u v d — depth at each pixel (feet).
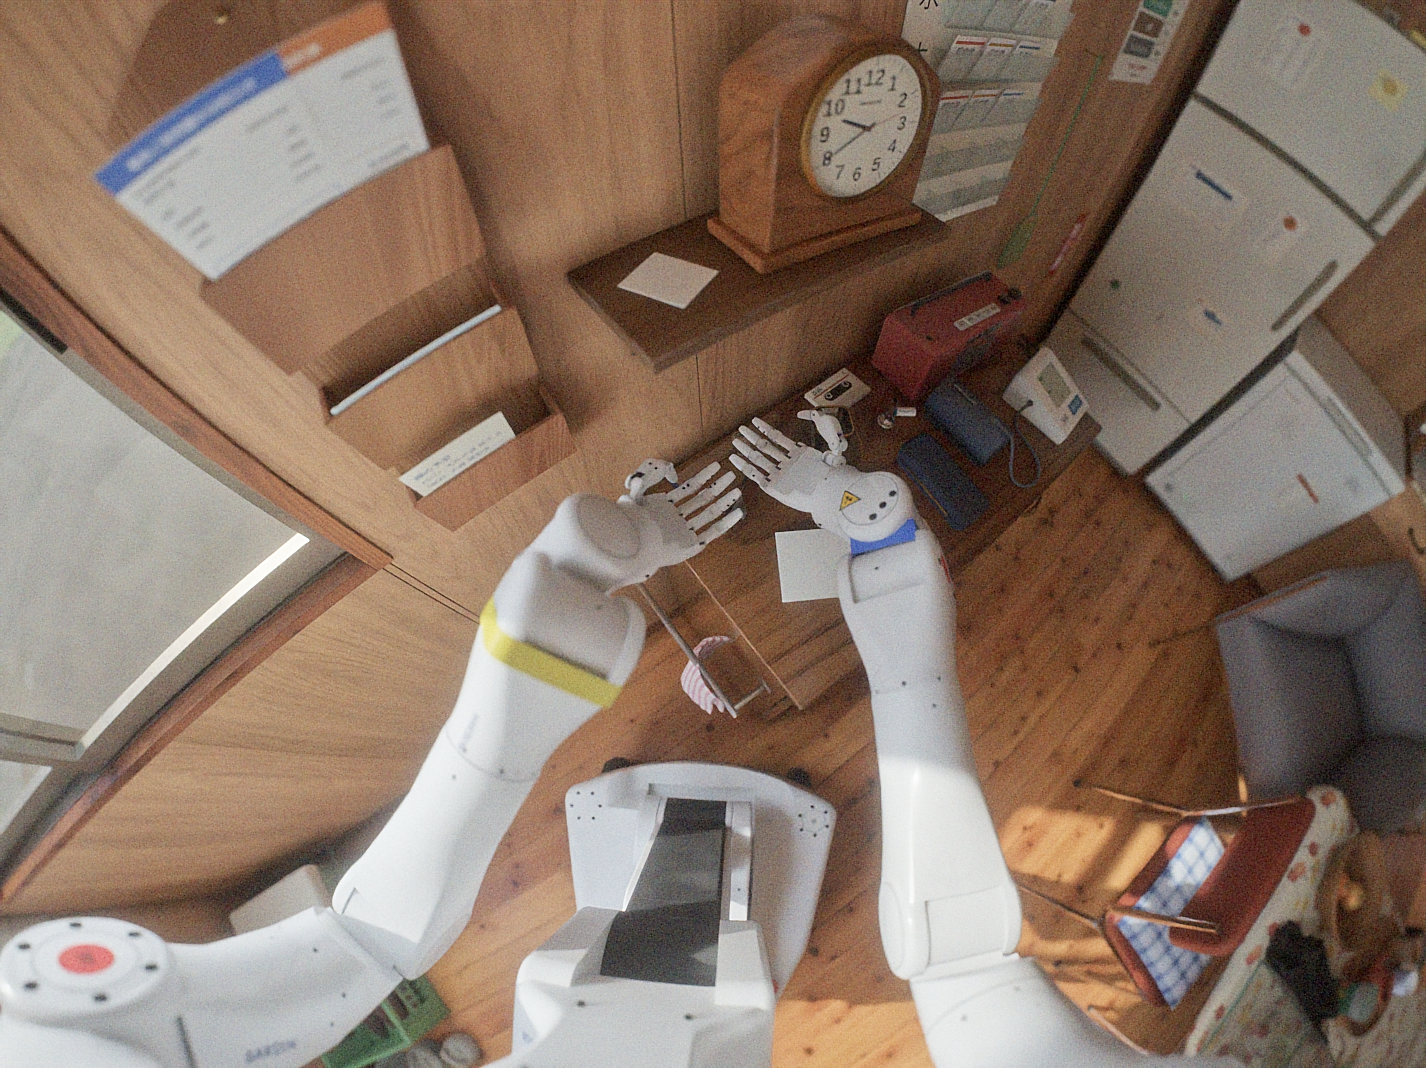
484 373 1.226
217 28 0.311
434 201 0.773
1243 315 3.002
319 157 0.528
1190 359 3.732
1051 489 5.315
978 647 4.576
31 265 0.302
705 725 4.299
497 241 1.078
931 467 2.374
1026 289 3.832
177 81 0.327
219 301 0.588
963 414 2.406
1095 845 3.712
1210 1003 1.399
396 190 0.694
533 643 0.988
